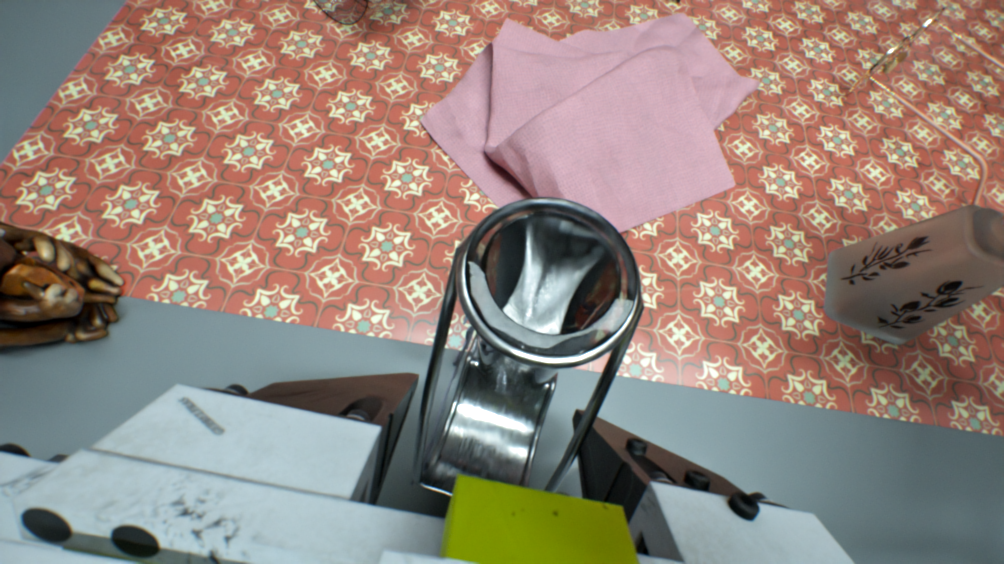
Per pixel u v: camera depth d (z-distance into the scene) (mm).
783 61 366
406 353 241
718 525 85
